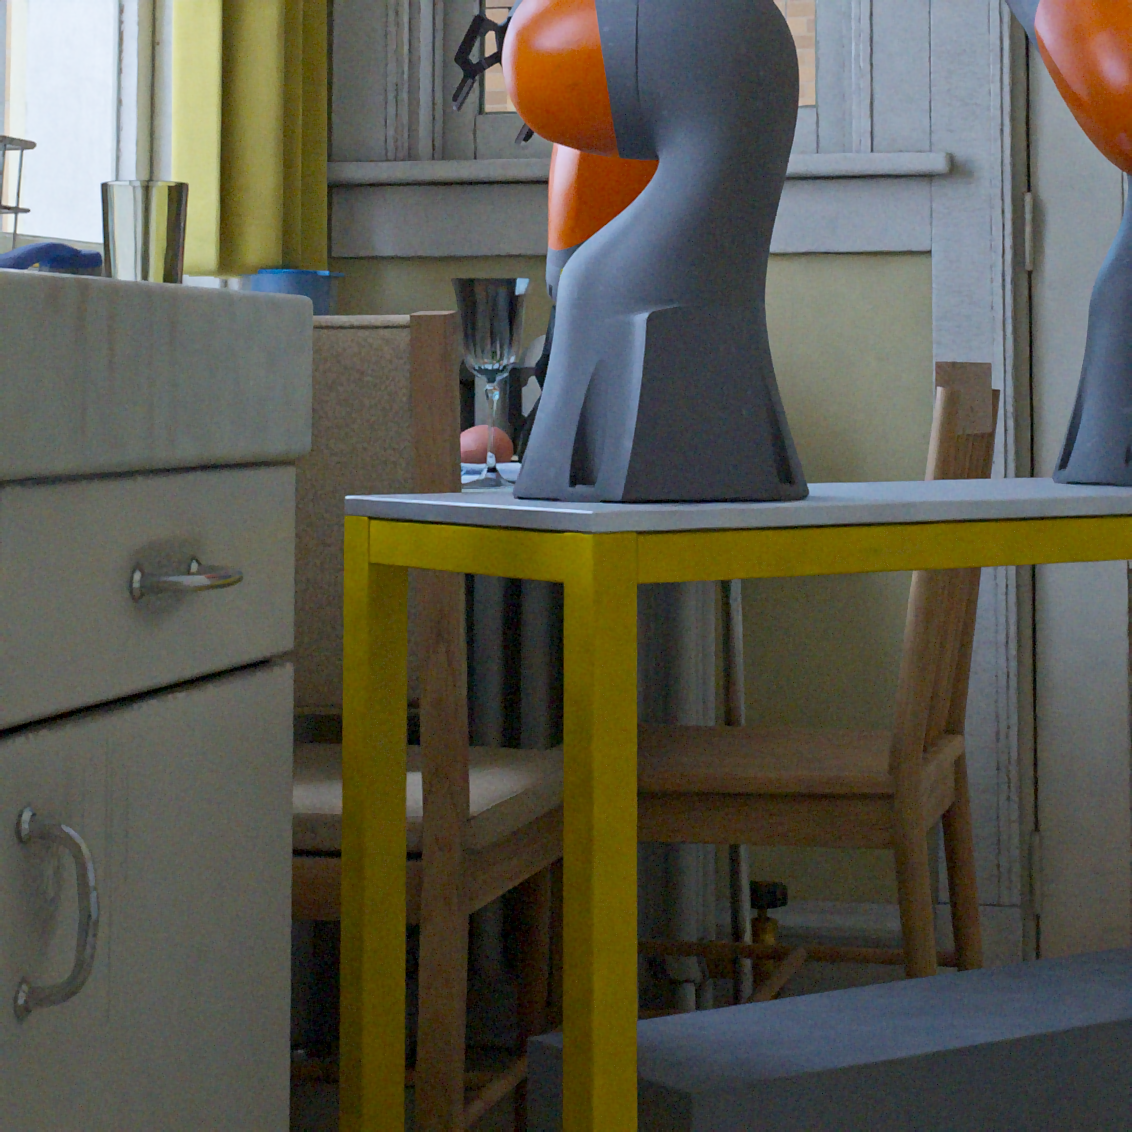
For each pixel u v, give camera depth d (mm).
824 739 3348
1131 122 2662
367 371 2613
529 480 2351
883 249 3831
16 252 1876
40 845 1743
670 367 2277
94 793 1822
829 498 2373
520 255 3928
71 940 1784
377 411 2611
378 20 3991
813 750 3247
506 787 2779
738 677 3500
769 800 3064
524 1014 3084
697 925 3696
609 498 2284
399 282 3975
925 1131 2366
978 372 3188
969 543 2347
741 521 2217
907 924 3018
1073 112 2732
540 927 3092
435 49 4055
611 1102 2114
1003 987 2629
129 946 1872
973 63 3826
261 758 2114
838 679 3814
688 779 3069
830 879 3794
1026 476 3788
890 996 2591
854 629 3815
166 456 1917
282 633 2162
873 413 3834
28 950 1724
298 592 2631
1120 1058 2491
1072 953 3731
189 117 3533
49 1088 1749
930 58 3839
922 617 3041
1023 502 2380
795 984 3779
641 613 3682
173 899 1945
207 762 2010
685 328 2282
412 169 3933
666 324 2279
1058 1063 2451
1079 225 3807
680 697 3657
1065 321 3800
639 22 2356
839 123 3971
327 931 3907
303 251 3693
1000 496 2408
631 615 2154
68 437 1765
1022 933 3734
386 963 2397
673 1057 2358
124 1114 1859
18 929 1711
